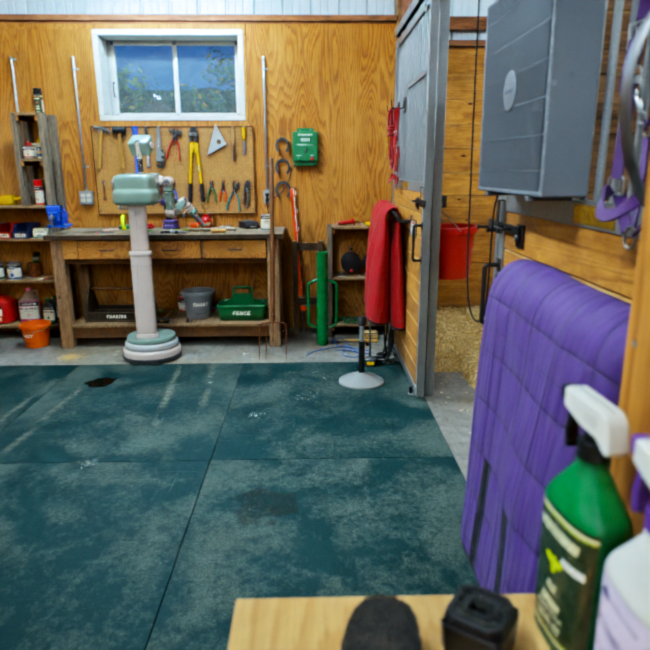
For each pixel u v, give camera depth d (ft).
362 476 8.983
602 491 1.937
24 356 14.842
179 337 16.455
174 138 15.911
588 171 4.391
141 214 13.505
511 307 4.411
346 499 8.361
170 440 10.208
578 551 1.951
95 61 15.459
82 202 16.201
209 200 16.336
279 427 10.701
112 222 16.508
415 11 12.400
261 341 16.037
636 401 2.113
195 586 6.635
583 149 4.349
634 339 2.122
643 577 1.577
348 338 16.283
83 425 10.825
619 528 1.896
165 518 7.929
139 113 16.501
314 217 16.597
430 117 10.533
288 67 15.611
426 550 7.240
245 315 15.661
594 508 1.923
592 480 1.956
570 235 4.781
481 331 15.521
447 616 2.136
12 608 6.322
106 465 9.357
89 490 8.631
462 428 10.624
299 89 15.752
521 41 4.771
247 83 16.114
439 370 13.534
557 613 2.083
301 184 16.365
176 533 7.601
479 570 4.840
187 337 16.451
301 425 10.780
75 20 15.229
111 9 15.724
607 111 4.266
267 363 14.225
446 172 16.386
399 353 14.159
